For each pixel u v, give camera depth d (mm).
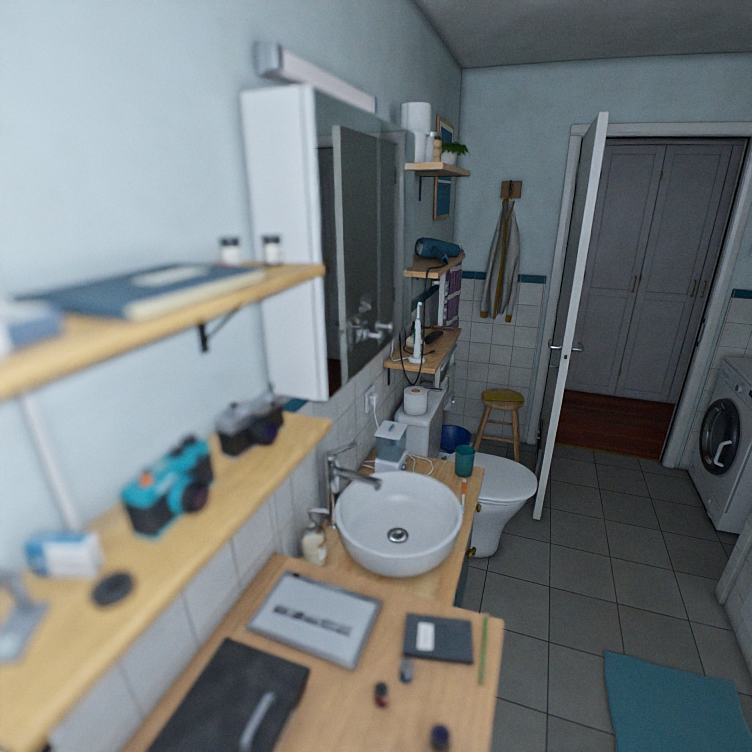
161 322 446
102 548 563
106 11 528
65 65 493
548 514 2491
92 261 566
